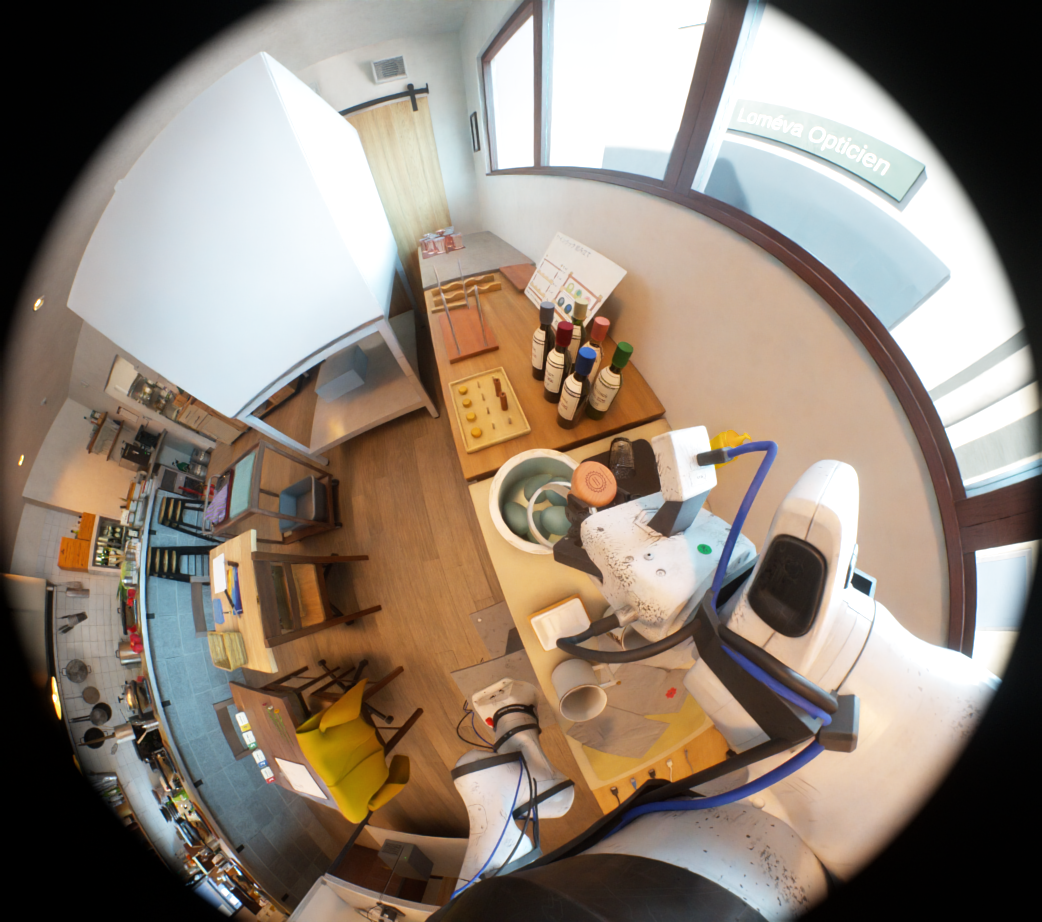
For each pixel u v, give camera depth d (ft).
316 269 1.284
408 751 2.305
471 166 2.548
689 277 0.999
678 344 1.443
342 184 0.875
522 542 1.137
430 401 4.384
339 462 4.738
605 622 0.305
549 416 1.900
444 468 4.584
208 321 0.789
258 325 1.332
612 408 1.919
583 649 0.247
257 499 2.058
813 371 0.496
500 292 2.669
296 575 2.443
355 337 2.387
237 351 1.353
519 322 2.373
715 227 0.580
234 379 1.587
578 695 1.104
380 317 2.289
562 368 1.502
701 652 0.166
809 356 0.488
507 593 1.503
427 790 1.797
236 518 1.852
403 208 3.052
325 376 4.076
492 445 1.813
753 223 0.387
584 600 1.461
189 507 2.617
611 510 0.525
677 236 0.857
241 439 5.415
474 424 1.878
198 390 1.208
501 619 3.536
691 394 1.537
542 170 1.355
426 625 3.520
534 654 1.330
